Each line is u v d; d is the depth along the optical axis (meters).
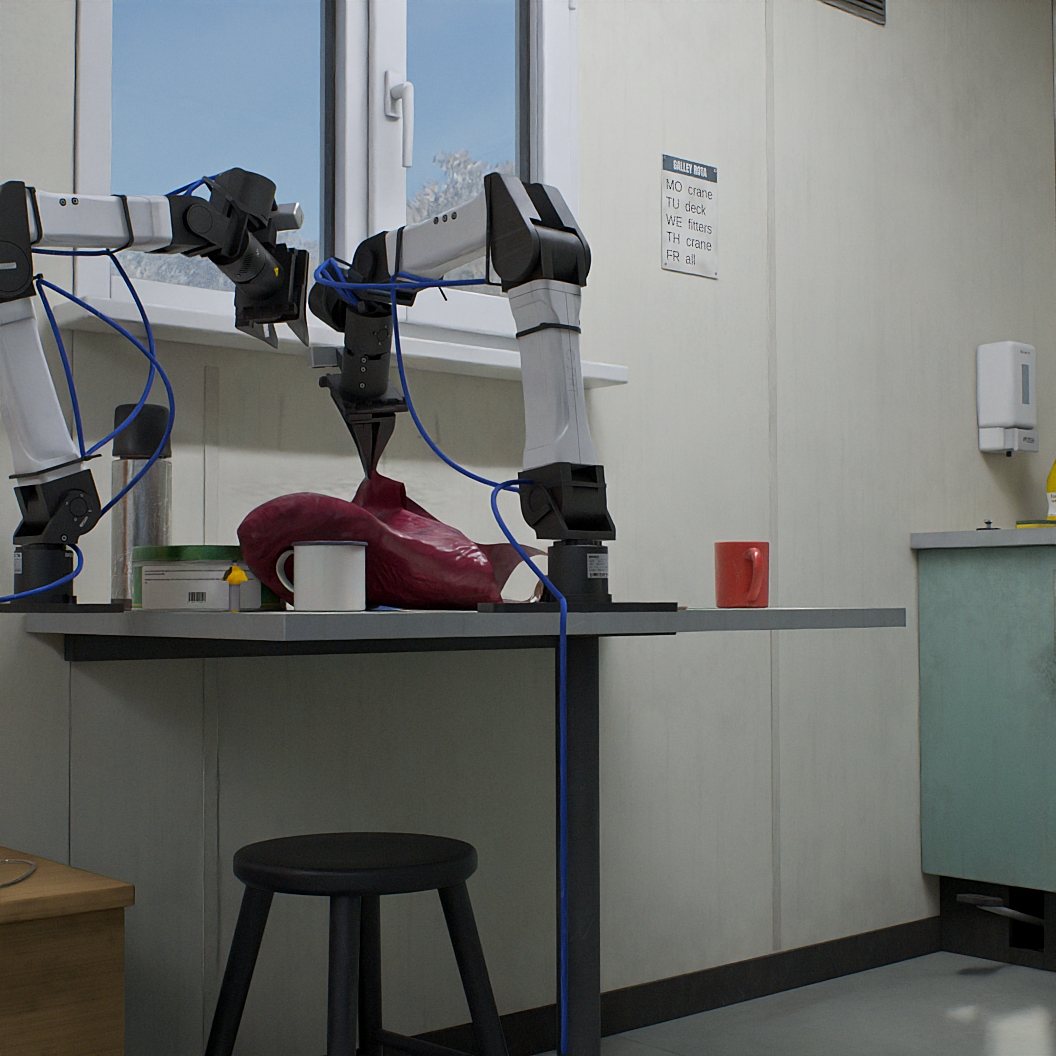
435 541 1.870
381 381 1.902
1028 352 3.488
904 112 3.372
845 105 3.238
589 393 2.739
